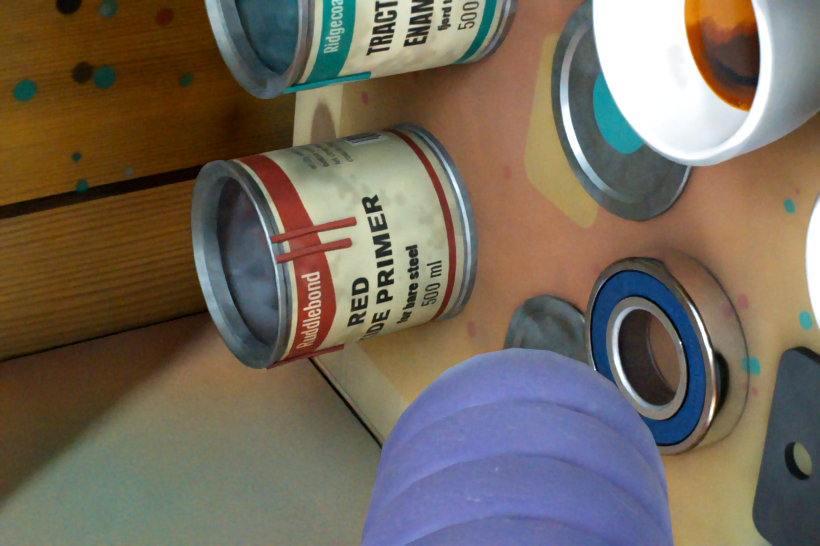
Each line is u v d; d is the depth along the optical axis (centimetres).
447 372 8.7
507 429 7.6
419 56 56.4
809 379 46.1
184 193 78.3
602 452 7.6
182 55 73.4
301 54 52.8
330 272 59.7
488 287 62.9
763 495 49.2
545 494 7.0
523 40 56.7
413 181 62.0
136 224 77.8
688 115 42.9
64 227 75.5
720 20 42.6
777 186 46.2
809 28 38.1
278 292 58.7
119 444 73.1
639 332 53.3
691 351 49.1
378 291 61.3
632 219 52.7
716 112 42.8
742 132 39.0
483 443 7.5
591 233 55.6
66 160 73.3
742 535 51.3
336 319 60.9
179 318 82.3
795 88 38.5
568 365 8.4
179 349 79.9
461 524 6.8
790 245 46.2
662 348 53.2
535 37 56.0
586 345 54.4
